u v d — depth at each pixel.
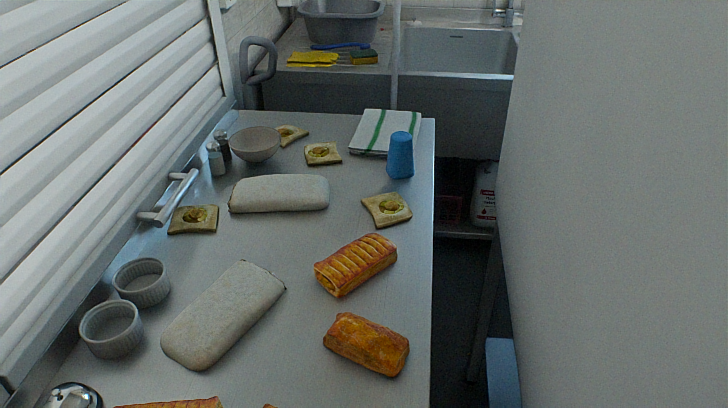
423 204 1.080
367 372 0.737
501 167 1.189
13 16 0.661
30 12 0.689
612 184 0.488
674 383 0.343
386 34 2.062
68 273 0.771
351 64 1.779
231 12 1.544
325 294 0.866
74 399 0.648
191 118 1.181
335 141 1.290
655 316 0.380
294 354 0.764
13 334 0.664
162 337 0.757
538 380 0.714
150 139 0.996
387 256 0.910
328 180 1.159
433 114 1.764
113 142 0.883
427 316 0.824
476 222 2.105
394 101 1.703
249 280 0.843
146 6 0.970
